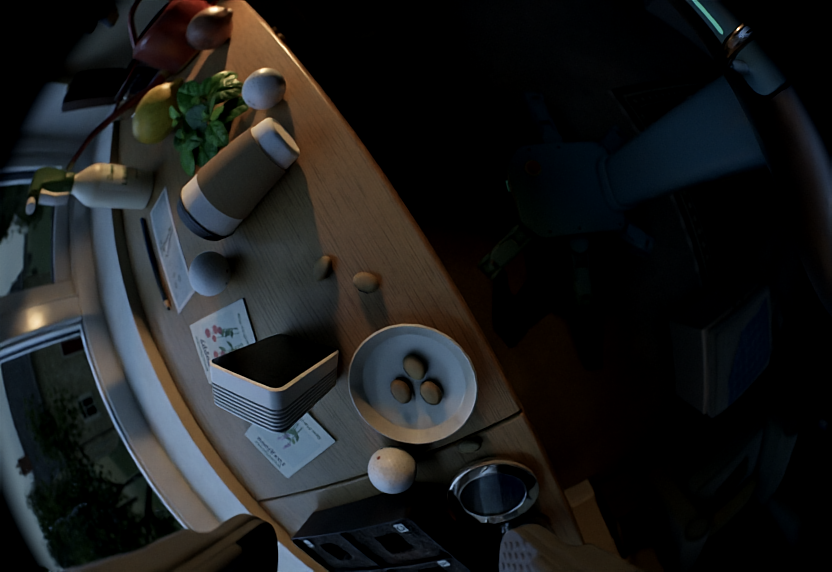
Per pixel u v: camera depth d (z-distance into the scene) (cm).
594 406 95.5
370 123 85.6
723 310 53.4
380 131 85.9
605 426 96.5
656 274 79.6
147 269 24.2
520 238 65.8
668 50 42.1
